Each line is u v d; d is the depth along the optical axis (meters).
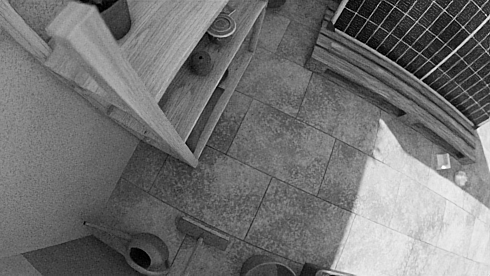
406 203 1.194
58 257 0.647
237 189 1.166
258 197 1.160
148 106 0.359
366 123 1.340
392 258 1.083
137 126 0.700
